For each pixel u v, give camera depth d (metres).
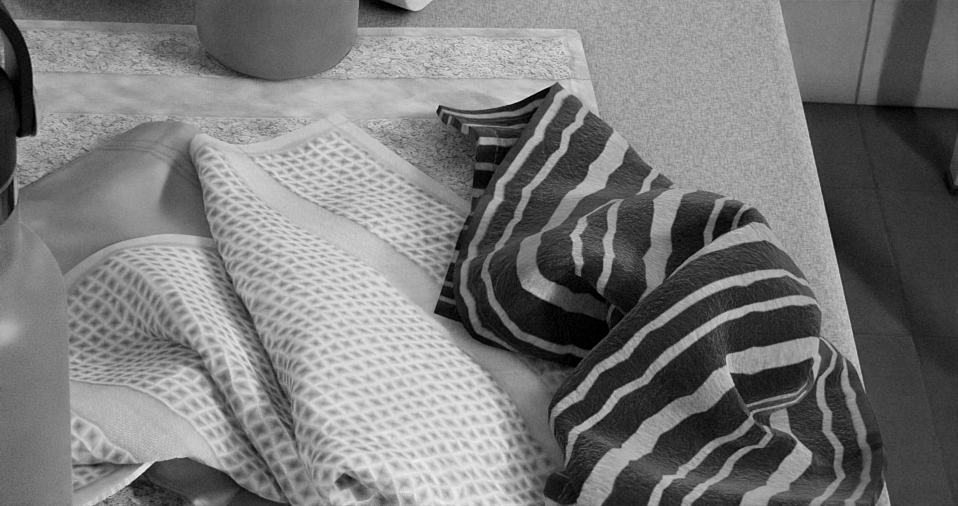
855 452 0.996
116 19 1.217
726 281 0.980
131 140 1.118
